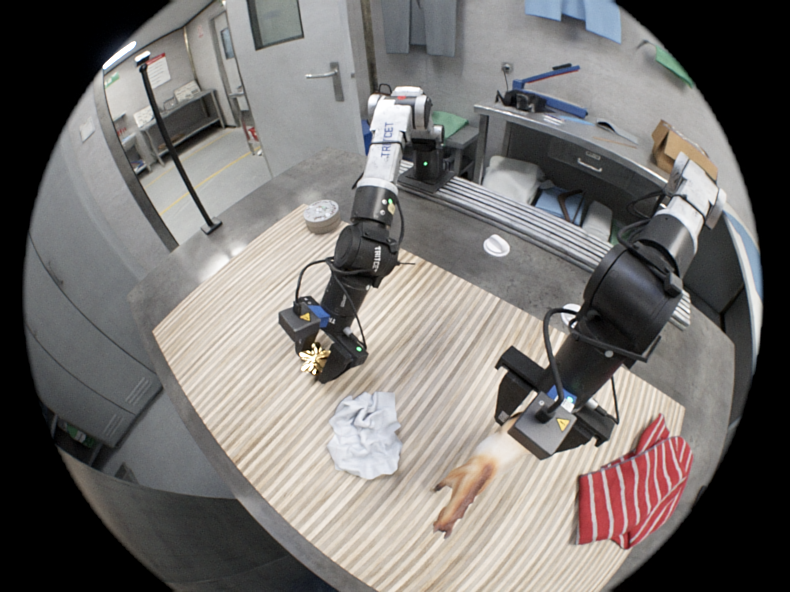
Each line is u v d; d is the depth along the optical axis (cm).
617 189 144.6
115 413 92.2
